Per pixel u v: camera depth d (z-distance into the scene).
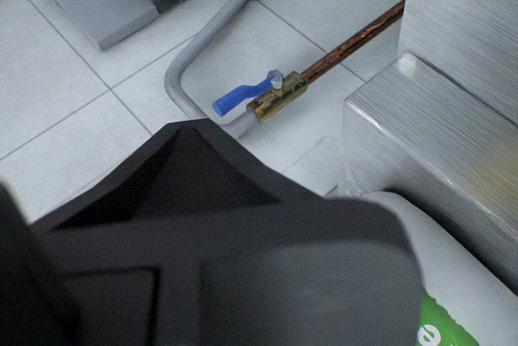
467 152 0.246
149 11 0.588
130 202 0.090
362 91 0.271
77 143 0.523
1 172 0.513
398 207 0.266
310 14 0.587
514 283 0.245
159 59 0.573
